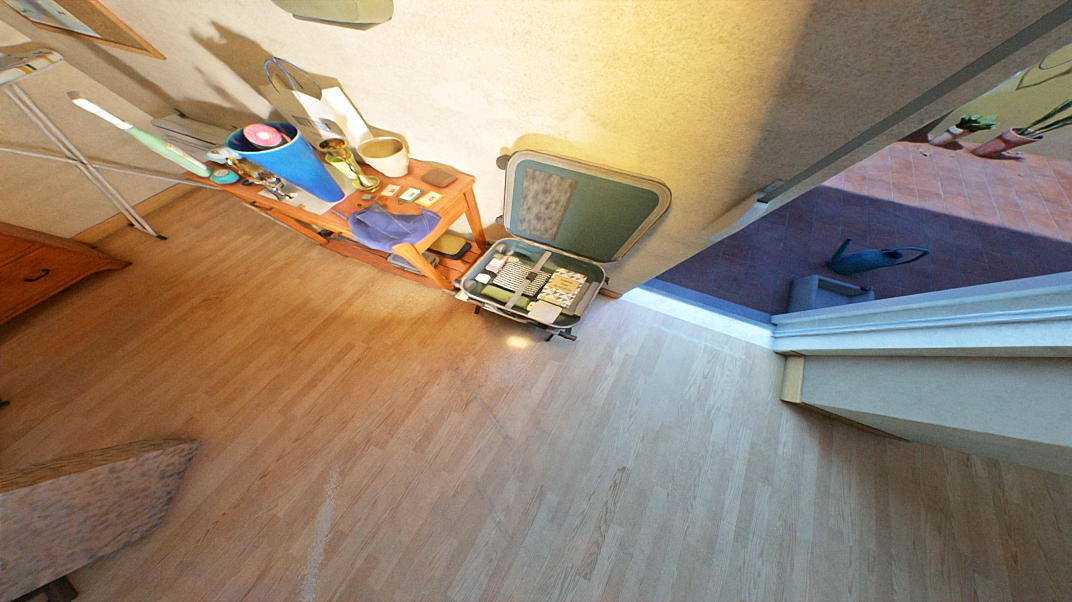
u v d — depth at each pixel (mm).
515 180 692
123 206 1635
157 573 916
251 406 1180
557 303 827
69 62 1238
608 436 1140
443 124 702
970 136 2235
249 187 822
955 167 2094
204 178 839
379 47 557
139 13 737
